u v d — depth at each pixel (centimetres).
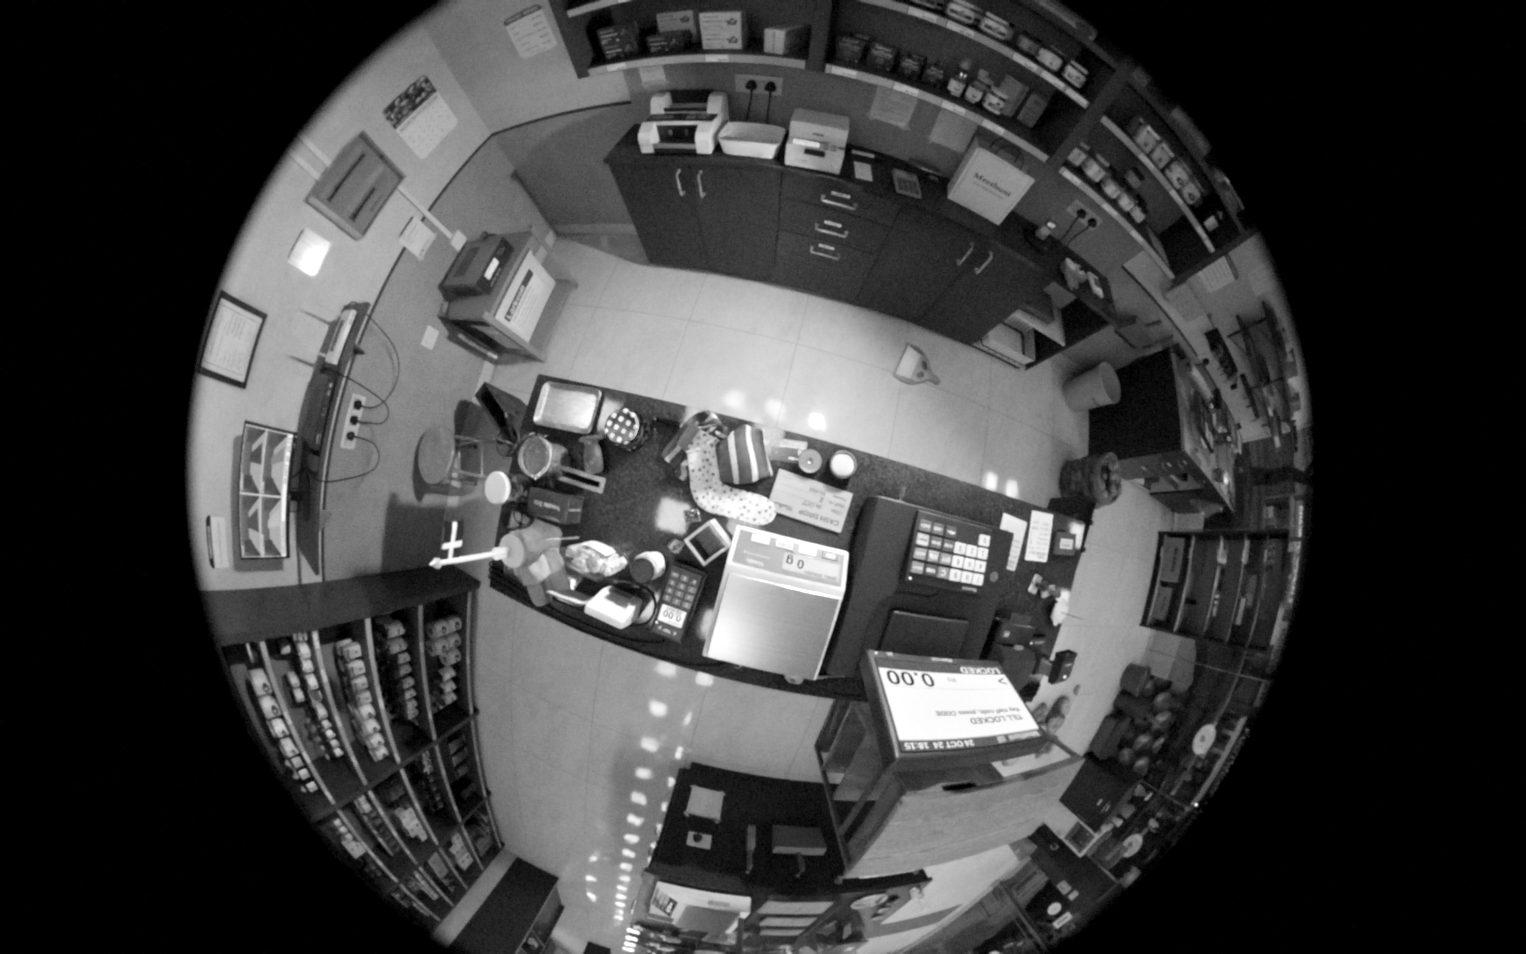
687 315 184.1
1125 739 120.9
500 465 177.6
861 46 42.5
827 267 151.9
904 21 31.6
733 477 83.8
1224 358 50.6
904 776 81.6
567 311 185.8
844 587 74.9
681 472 85.0
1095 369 145.1
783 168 95.6
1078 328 120.5
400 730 95.2
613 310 185.1
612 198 156.4
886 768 36.7
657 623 76.9
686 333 183.1
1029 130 48.9
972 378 180.1
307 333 46.8
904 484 85.2
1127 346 122.9
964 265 116.0
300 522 54.7
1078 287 88.1
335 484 79.9
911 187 93.1
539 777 157.7
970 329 158.2
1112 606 164.4
